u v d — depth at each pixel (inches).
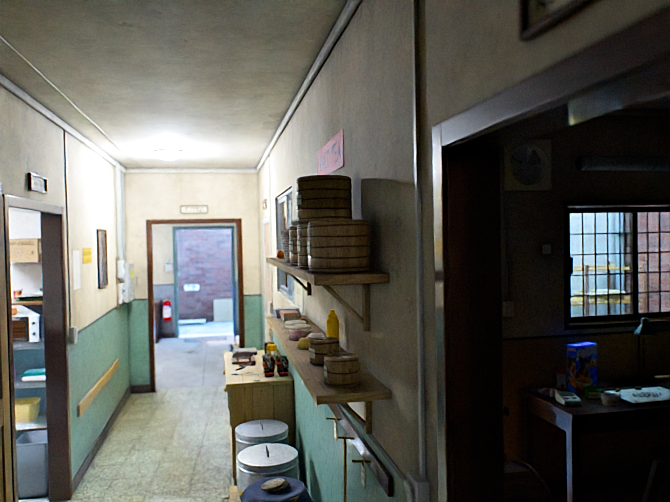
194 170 274.12
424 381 58.24
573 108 35.57
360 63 80.54
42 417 225.17
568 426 134.67
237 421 159.77
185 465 183.99
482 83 44.04
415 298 60.30
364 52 78.26
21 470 161.39
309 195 80.35
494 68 42.10
